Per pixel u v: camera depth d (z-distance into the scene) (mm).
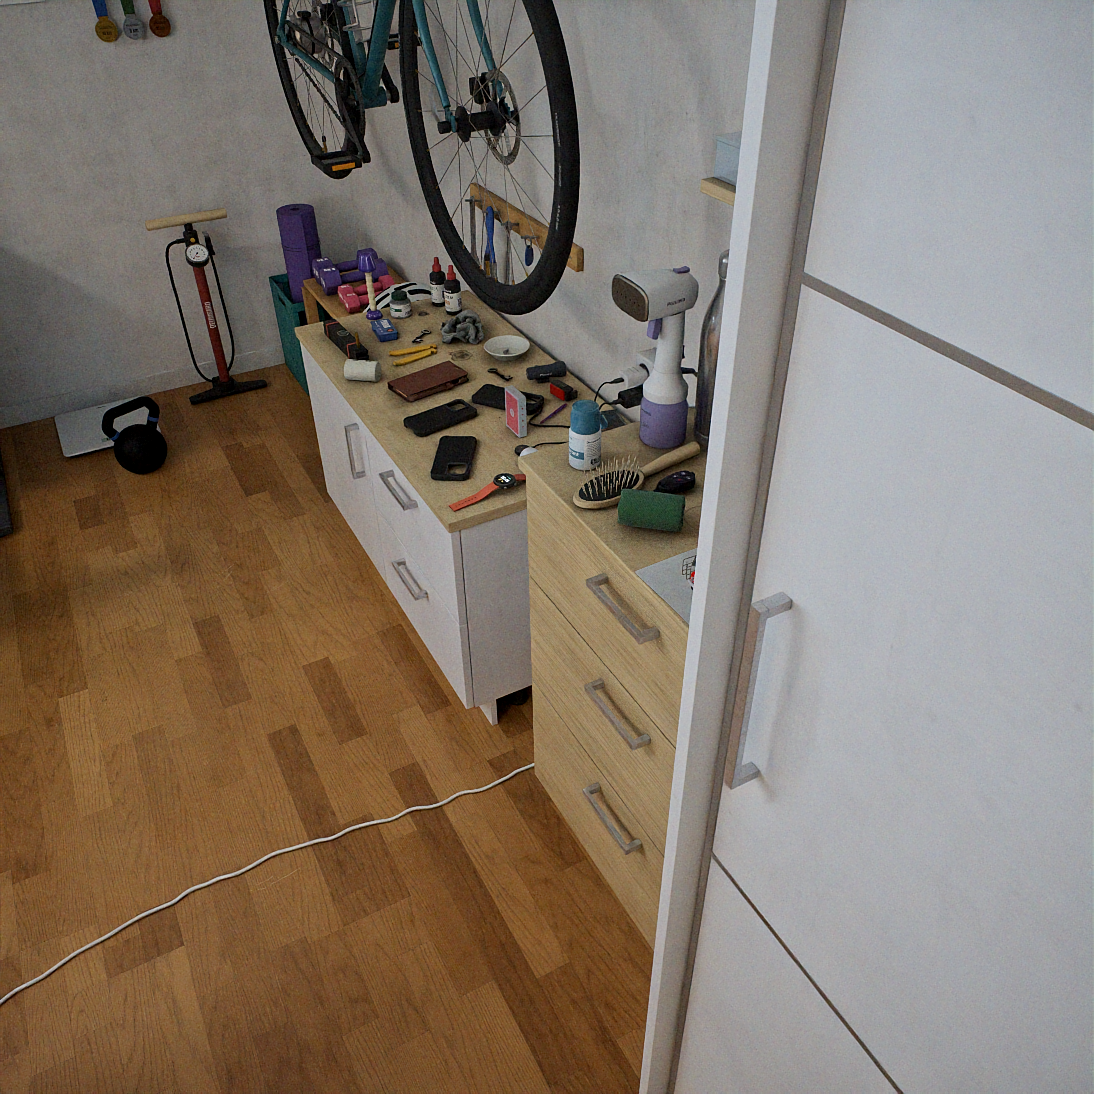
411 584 2145
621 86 1716
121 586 2518
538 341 2344
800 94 551
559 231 1528
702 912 1053
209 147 3045
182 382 3405
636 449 1477
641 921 1625
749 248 594
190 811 1939
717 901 1008
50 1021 1602
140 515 2777
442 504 1776
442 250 2731
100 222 3011
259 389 3388
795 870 843
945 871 660
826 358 612
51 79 2751
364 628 2373
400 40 1856
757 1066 1044
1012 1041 651
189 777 2009
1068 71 421
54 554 2634
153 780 2004
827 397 623
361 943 1705
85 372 3234
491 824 1903
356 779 1998
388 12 1899
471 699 2030
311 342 2341
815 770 767
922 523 581
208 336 3369
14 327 3054
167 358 3341
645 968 1660
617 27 1674
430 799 1954
